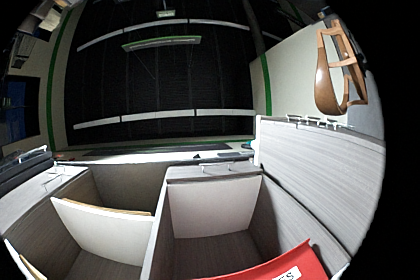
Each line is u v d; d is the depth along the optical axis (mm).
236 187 536
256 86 3521
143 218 333
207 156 2171
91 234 362
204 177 545
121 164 702
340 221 104
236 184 533
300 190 340
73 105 4500
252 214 584
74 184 528
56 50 2347
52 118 3218
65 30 2221
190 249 533
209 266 415
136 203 767
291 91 2017
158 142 3646
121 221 330
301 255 129
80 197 557
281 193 372
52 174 529
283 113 2473
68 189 471
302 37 1028
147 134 5696
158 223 311
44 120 2774
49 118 3042
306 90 1546
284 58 1874
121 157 2354
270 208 431
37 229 185
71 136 4517
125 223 331
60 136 3772
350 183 106
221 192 541
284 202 346
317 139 263
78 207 334
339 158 163
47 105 2827
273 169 547
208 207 560
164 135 4993
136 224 331
